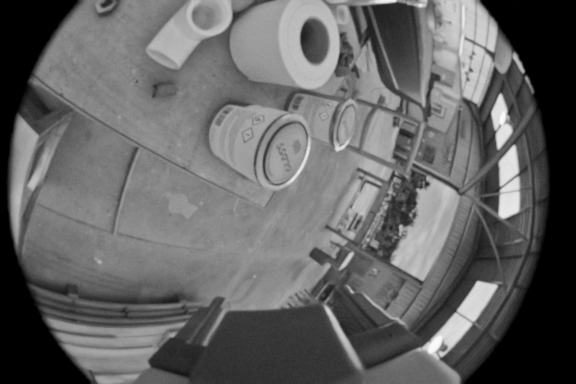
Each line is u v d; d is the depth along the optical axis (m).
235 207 1.557
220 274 1.791
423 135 7.232
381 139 4.814
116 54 0.125
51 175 0.400
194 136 0.272
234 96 0.293
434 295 4.988
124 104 0.168
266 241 2.205
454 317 3.224
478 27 2.118
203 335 0.071
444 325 3.417
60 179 0.454
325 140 0.368
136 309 0.937
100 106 0.142
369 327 0.066
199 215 1.298
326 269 6.922
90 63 0.102
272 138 0.221
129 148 0.747
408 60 1.052
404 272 6.286
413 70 1.137
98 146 0.601
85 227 0.634
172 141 0.247
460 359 1.253
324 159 2.434
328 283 6.906
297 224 2.665
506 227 2.793
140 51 0.148
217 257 1.644
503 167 3.537
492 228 3.809
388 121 4.803
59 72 0.068
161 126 0.224
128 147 0.740
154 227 1.033
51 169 0.394
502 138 3.533
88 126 0.519
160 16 0.137
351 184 4.006
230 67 0.259
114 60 0.127
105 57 0.115
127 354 0.677
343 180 3.428
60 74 0.071
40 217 0.352
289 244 2.778
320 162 2.381
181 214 1.171
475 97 5.602
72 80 0.092
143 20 0.124
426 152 6.969
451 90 4.525
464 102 6.438
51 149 0.319
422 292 5.403
